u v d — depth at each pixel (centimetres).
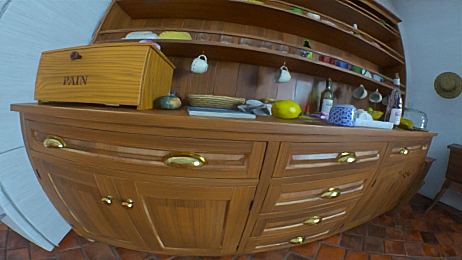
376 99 84.1
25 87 22.7
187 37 67.7
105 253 27.4
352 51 83.5
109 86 27.2
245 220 36.7
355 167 40.3
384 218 61.4
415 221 44.5
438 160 73.0
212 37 71.4
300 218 42.1
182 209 32.6
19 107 16.5
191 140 29.7
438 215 37.1
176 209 32.3
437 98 81.5
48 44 26.2
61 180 25.2
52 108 20.0
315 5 67.2
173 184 31.0
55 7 17.8
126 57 26.7
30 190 20.2
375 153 41.6
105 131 26.0
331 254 40.9
